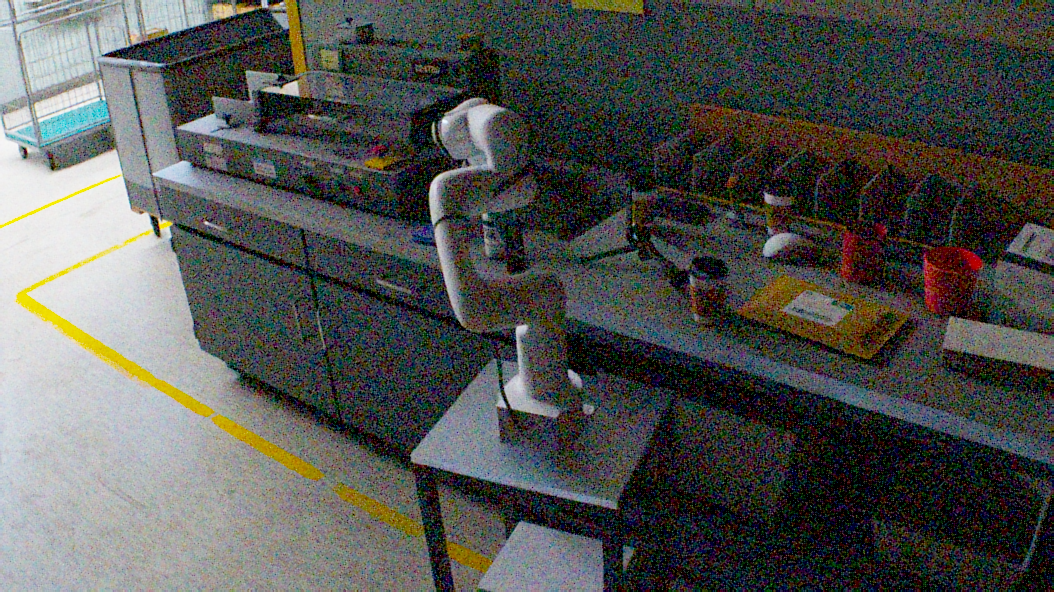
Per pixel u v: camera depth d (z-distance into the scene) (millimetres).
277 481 2486
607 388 1627
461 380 2146
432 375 2208
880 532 1725
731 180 1865
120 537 2276
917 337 1474
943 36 1763
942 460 1894
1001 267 1430
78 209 4570
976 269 1473
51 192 4873
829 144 1992
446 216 1417
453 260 1396
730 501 1951
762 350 1473
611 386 1632
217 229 2565
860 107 1950
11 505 2388
